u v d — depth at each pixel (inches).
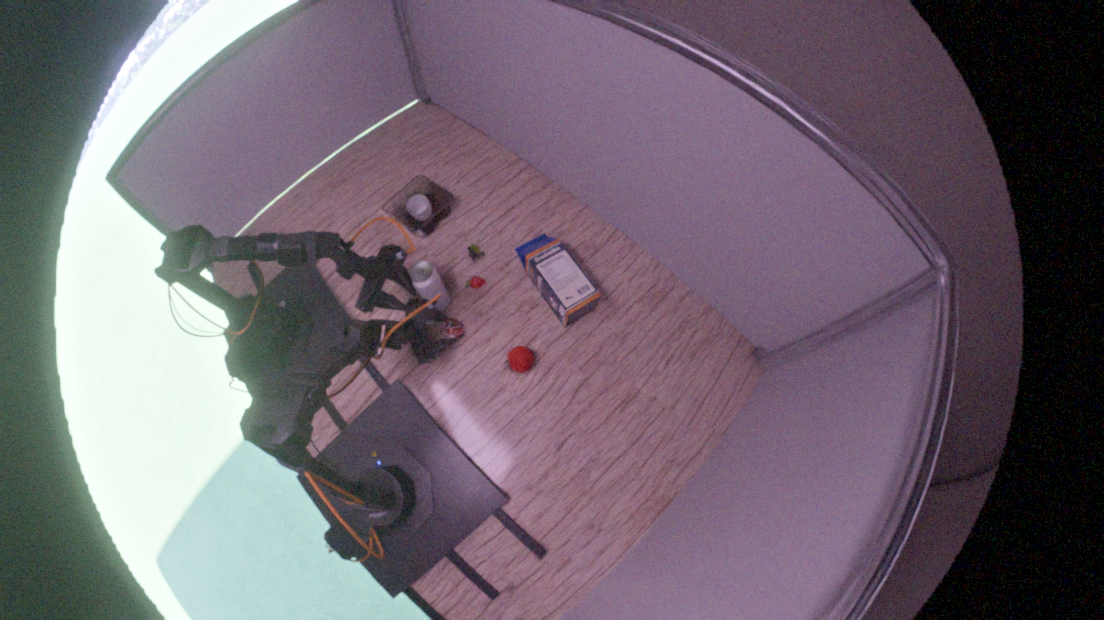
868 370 15.86
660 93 21.42
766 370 31.63
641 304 34.50
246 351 28.28
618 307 34.32
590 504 27.42
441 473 27.20
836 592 7.25
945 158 9.59
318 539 50.19
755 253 25.30
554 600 24.05
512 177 40.37
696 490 25.61
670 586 17.18
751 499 18.16
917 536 17.58
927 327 11.92
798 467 16.36
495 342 32.72
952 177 9.75
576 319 33.03
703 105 19.67
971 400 13.66
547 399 30.85
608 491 27.86
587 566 25.30
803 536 11.72
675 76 19.46
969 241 10.42
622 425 30.06
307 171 40.76
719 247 28.12
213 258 17.16
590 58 23.12
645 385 31.45
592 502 27.49
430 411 30.14
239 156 30.60
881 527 7.05
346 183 40.13
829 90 14.30
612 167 31.23
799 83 15.67
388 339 26.78
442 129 43.80
